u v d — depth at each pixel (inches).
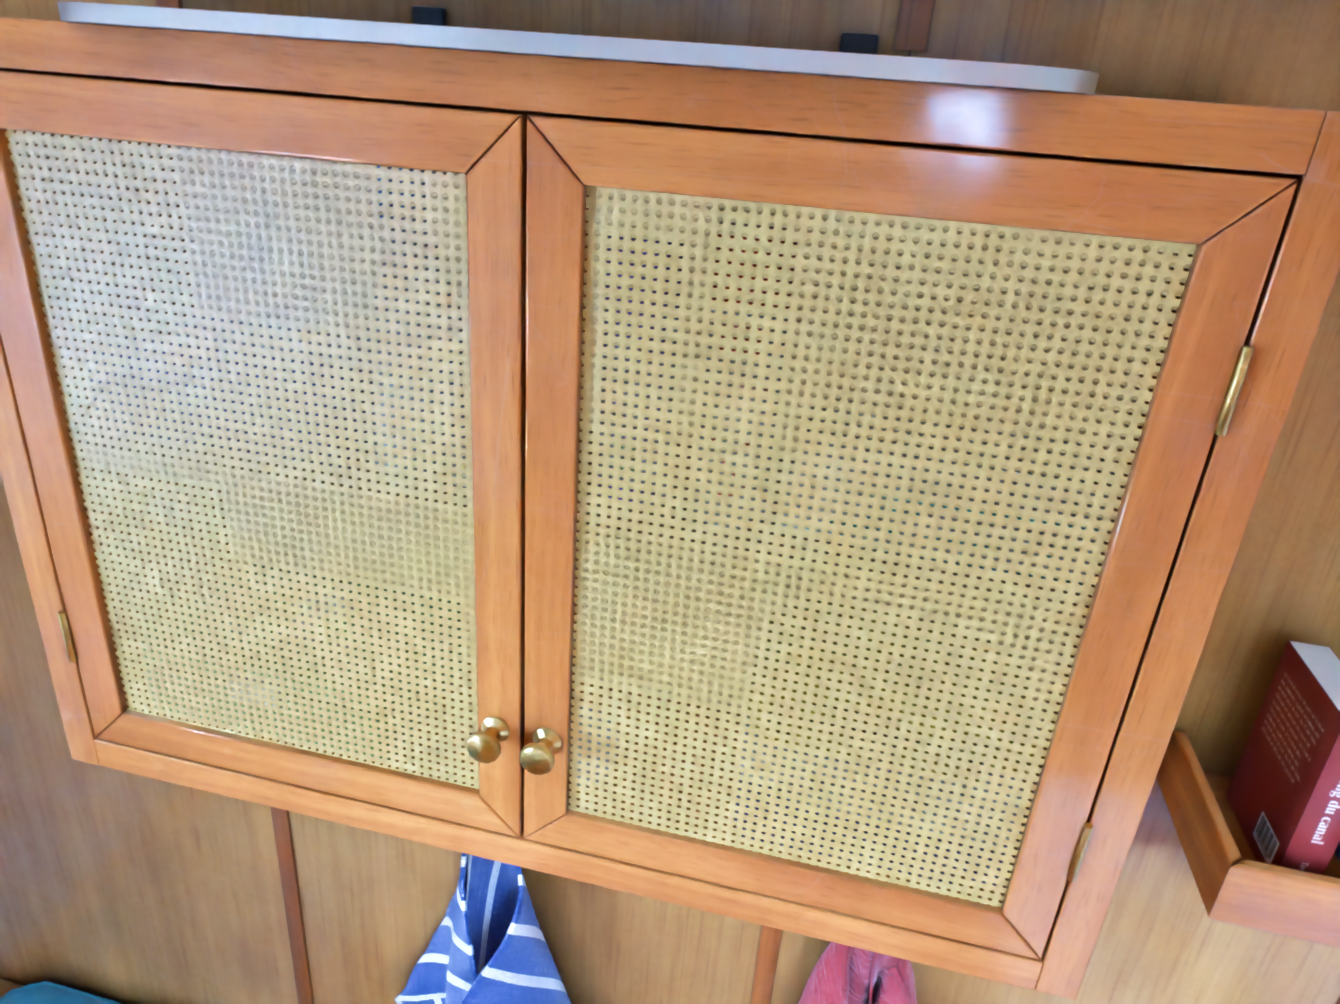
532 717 27.92
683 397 23.17
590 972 45.82
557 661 26.88
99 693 31.97
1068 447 21.42
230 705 31.11
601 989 46.12
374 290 23.93
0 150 24.60
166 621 30.27
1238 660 32.01
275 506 27.40
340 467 28.78
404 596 27.60
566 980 46.46
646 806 28.61
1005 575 22.99
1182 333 19.67
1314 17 24.66
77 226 25.29
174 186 24.09
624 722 27.54
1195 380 19.97
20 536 29.92
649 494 24.39
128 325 26.11
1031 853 25.69
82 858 51.83
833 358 21.87
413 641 28.19
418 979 47.16
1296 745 28.52
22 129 24.18
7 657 46.70
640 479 24.33
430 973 46.93
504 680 27.61
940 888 27.50
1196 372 19.91
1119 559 21.89
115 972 55.50
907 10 26.62
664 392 23.18
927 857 26.90
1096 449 21.29
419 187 22.58
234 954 52.04
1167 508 21.17
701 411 23.15
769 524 23.93
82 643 31.20
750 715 26.45
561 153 21.21
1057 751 24.26
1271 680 32.02
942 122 19.16
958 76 17.69
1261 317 19.21
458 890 42.76
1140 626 22.41
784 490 23.46
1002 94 18.72
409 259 23.37
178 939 52.72
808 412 22.52
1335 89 25.16
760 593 24.78
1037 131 18.83
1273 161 18.10
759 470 23.41
